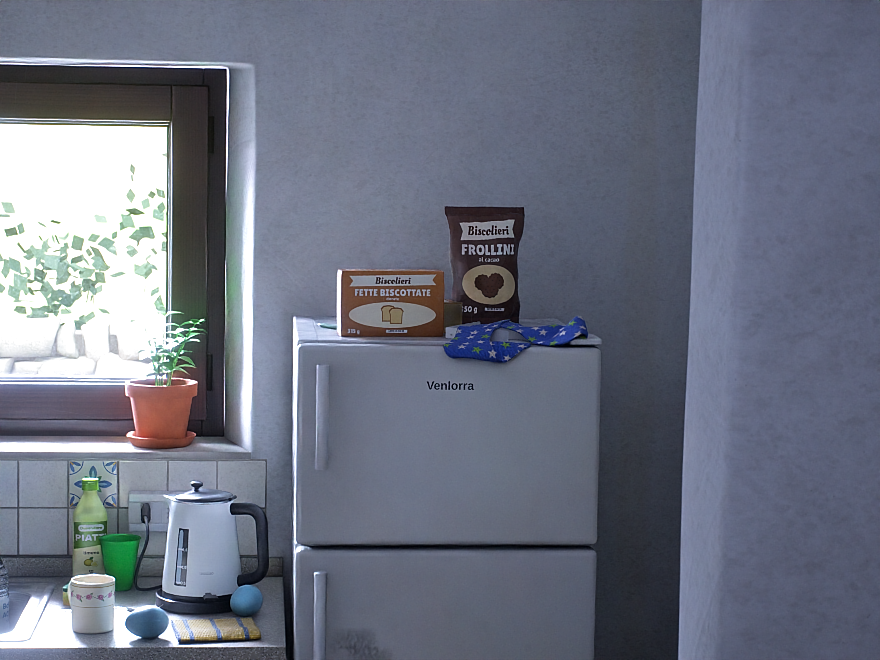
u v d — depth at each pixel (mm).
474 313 4029
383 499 3685
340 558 3689
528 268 4281
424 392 3673
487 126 4247
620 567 4360
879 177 1375
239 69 4302
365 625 3704
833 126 1370
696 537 1464
